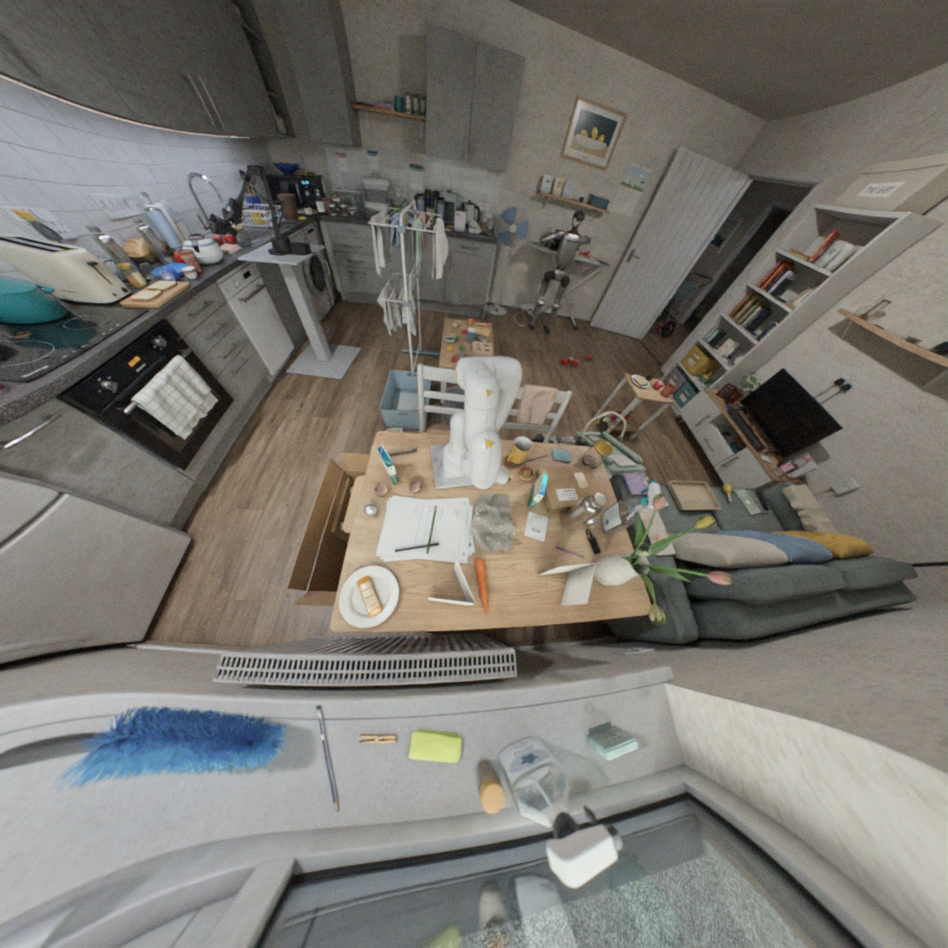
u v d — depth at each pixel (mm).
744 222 3334
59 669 608
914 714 295
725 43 1325
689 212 2387
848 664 469
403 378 2080
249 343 1627
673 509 1406
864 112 1442
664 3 1211
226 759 331
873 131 1402
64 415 732
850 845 264
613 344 3474
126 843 308
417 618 667
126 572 898
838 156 1515
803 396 1660
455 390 1964
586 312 3662
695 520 1401
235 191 1749
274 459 1623
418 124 1958
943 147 1218
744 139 1996
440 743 435
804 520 1403
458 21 1513
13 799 318
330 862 303
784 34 1218
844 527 1506
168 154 1274
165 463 1134
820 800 283
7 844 305
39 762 333
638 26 1373
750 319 2009
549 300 3504
